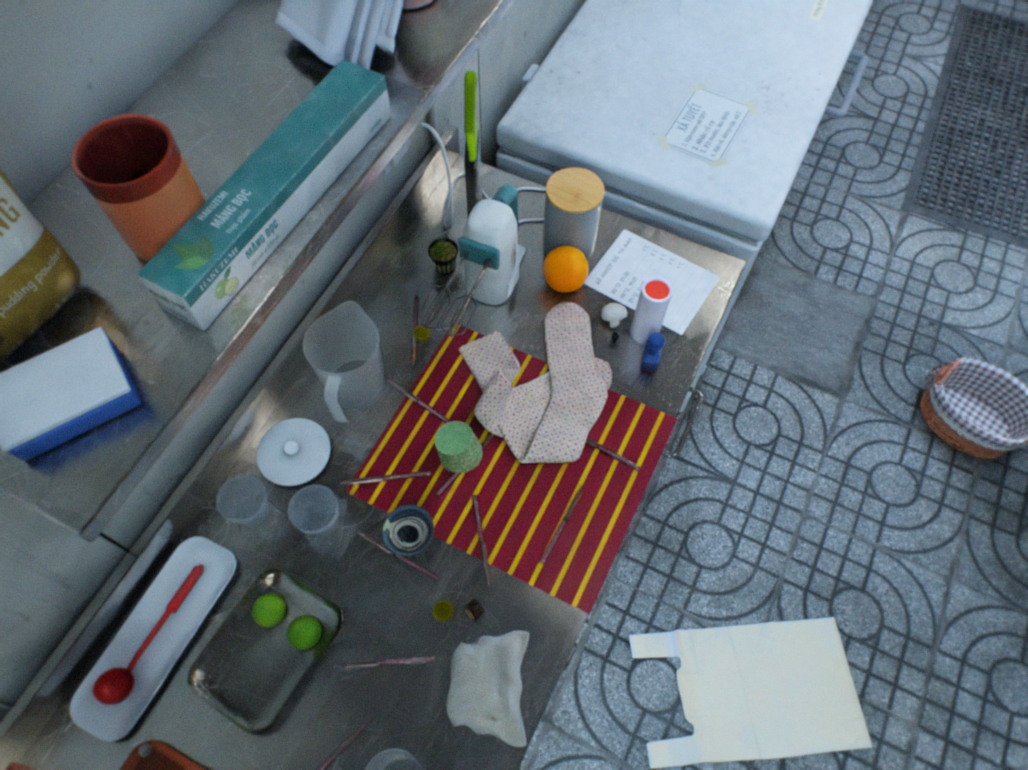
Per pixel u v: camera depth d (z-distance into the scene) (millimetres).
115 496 581
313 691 1036
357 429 1220
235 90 781
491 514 1150
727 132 1518
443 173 1463
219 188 652
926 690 1834
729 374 2247
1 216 556
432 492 1168
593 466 1185
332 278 1315
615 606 1934
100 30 709
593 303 1330
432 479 1178
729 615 1921
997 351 2275
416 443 1207
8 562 886
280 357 1203
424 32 820
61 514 568
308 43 771
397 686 1038
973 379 2150
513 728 1000
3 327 597
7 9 624
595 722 1807
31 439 572
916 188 2567
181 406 611
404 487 1172
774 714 1809
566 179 1275
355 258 1293
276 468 1178
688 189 1451
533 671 1045
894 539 2009
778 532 2021
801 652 1872
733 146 1502
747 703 1822
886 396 2208
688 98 1564
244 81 787
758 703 1822
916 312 2343
